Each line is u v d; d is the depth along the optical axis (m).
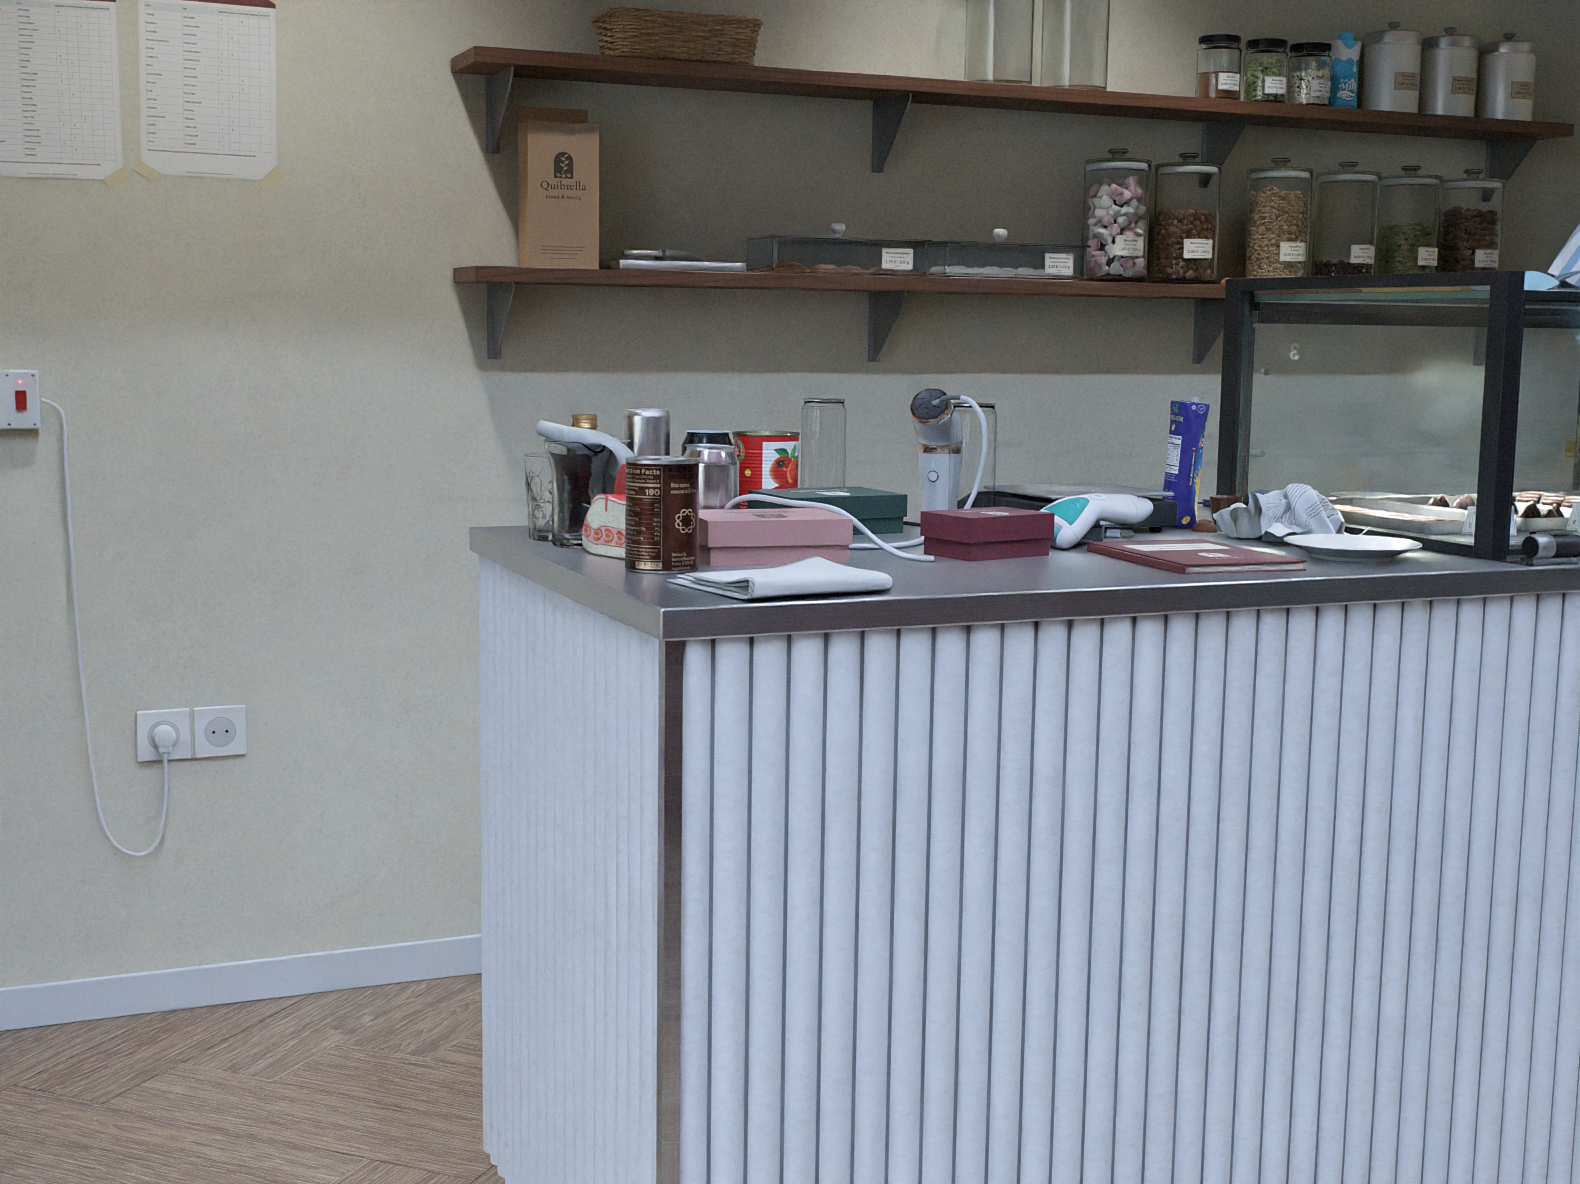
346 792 3.261
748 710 1.749
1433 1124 2.138
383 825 3.293
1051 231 3.652
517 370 3.281
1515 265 4.105
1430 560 2.123
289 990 3.256
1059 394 3.706
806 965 1.796
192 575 3.114
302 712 3.213
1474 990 2.131
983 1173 1.910
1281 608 1.957
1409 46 3.749
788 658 1.759
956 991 1.872
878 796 1.803
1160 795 1.941
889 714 1.796
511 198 3.238
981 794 1.847
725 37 3.194
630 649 1.793
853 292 3.507
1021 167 3.609
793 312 3.466
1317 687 1.998
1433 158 3.982
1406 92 3.760
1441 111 3.823
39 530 3.014
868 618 1.764
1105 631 1.888
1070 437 3.728
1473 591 2.043
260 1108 2.794
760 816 1.760
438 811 3.328
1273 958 2.024
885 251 3.350
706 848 1.744
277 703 3.195
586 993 1.976
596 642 1.893
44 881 3.086
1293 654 1.977
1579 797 2.163
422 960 3.341
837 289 3.322
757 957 1.779
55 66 2.935
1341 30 3.851
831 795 1.789
